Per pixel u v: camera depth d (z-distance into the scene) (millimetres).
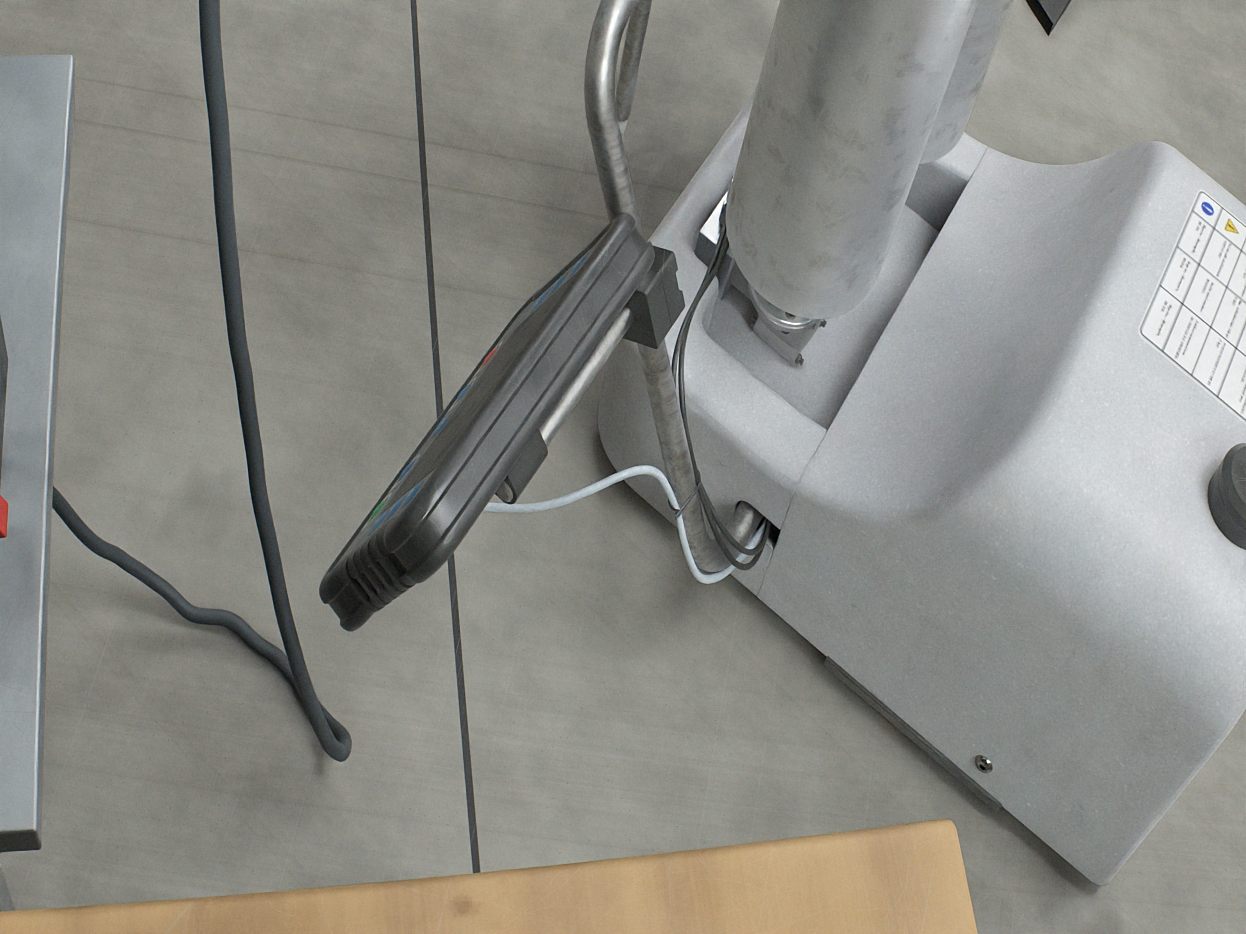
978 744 1550
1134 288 1470
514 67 1888
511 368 1136
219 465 1558
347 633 1515
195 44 1783
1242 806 1685
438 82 1849
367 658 1509
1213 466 1398
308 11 1847
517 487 1213
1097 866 1551
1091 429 1381
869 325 1692
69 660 1427
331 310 1672
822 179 1347
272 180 1727
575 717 1538
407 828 1445
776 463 1501
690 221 1603
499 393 1122
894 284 1726
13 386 853
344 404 1626
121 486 1519
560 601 1590
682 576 1639
